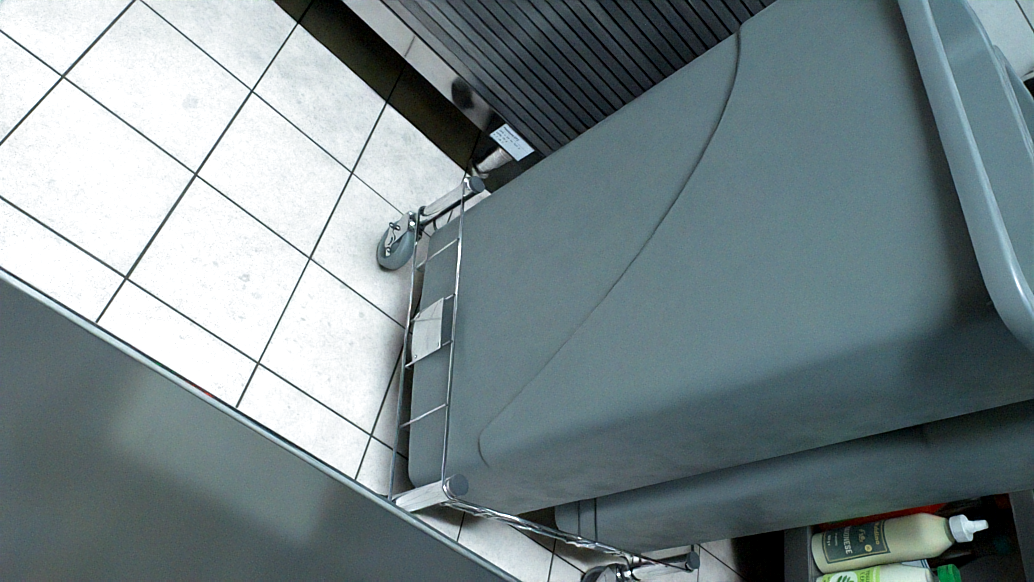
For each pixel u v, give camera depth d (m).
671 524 1.204
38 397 0.130
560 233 1.070
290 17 1.451
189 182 1.191
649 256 0.928
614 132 1.077
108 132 1.127
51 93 1.089
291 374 1.195
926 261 0.698
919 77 0.763
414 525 0.172
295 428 1.168
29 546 0.122
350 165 1.426
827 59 0.852
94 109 1.124
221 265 1.177
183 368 1.083
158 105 1.198
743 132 0.896
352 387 1.263
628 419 0.890
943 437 0.923
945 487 1.008
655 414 0.871
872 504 1.079
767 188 0.843
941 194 0.707
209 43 1.303
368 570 0.161
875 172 0.760
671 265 0.899
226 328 1.147
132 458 0.137
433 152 1.594
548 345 1.006
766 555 1.925
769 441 0.902
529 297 1.065
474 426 1.054
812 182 0.806
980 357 0.715
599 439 0.932
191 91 1.247
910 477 0.989
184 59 1.259
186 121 1.222
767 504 1.104
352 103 1.484
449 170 1.608
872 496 1.050
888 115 0.772
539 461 0.999
